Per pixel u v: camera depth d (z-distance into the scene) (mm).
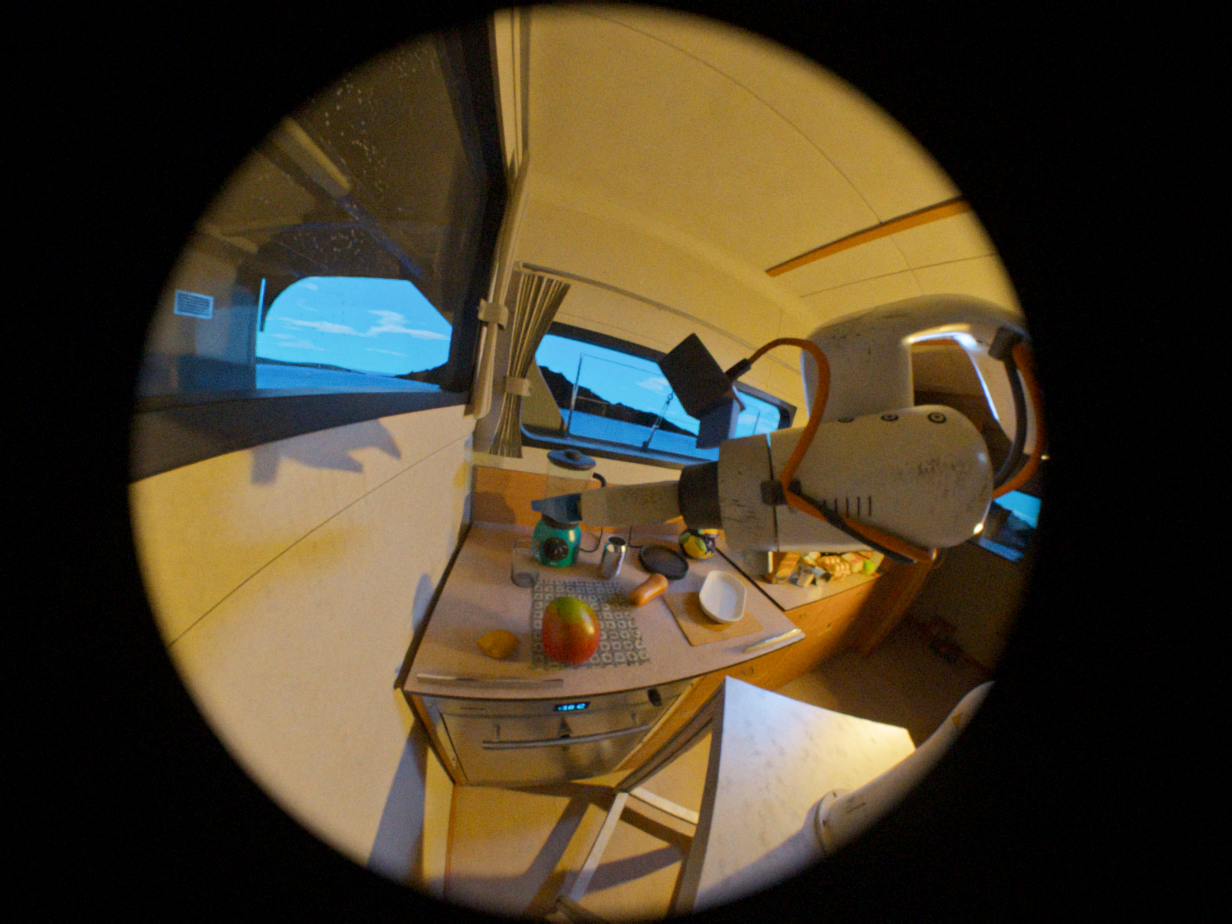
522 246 588
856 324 97
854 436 85
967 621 968
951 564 1274
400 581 316
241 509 85
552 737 399
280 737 73
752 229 523
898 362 88
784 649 509
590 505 148
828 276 564
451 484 550
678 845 390
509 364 655
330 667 149
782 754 224
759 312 788
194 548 53
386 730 219
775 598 649
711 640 474
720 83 181
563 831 434
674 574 684
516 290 626
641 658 417
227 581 71
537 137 365
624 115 290
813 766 194
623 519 140
